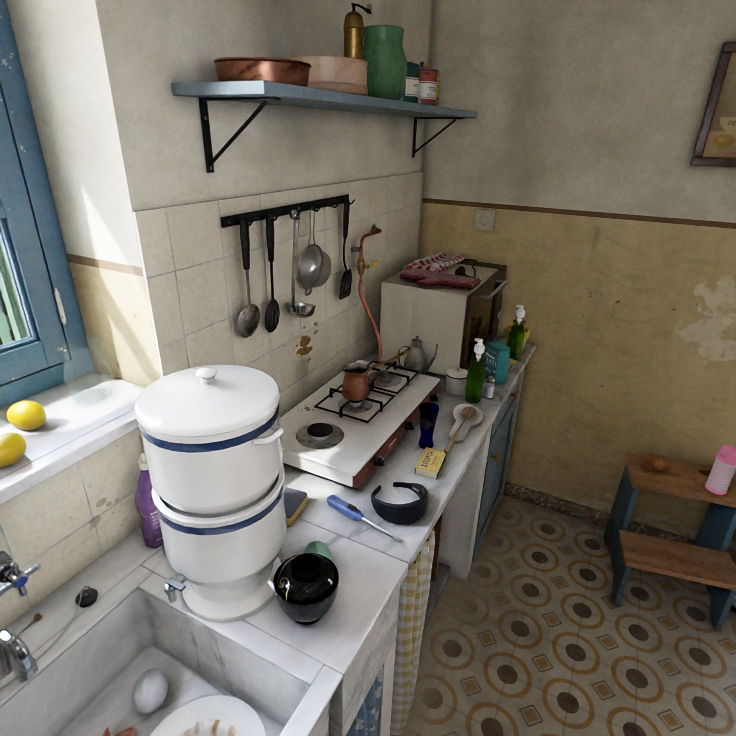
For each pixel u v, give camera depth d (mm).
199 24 1021
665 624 1940
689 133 1721
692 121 1706
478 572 2149
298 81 1018
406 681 1387
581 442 2318
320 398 1601
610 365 2130
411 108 1447
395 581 1036
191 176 1085
